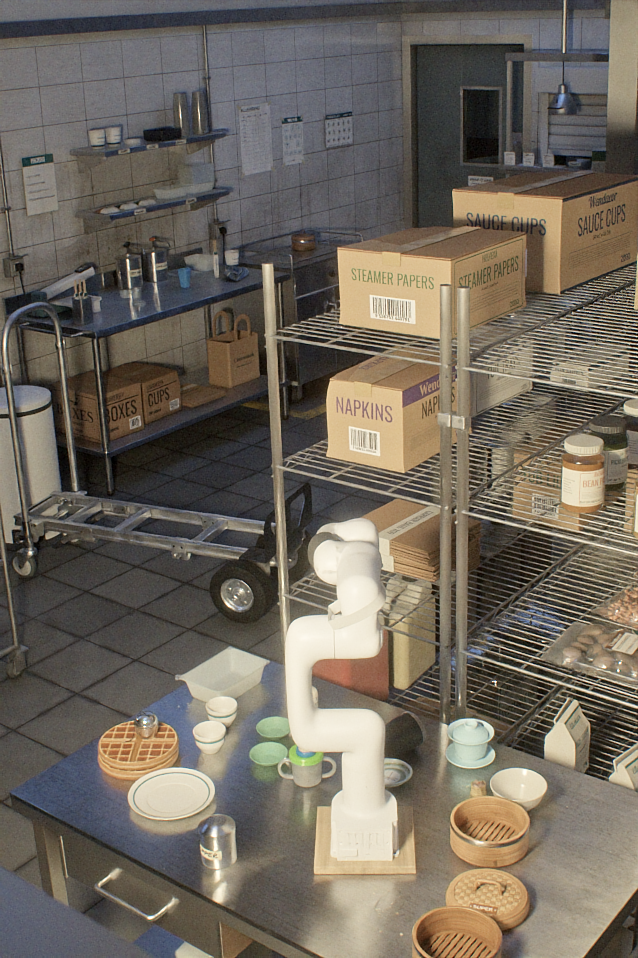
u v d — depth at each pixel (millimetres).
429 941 2135
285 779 2627
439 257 2670
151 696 4486
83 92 6534
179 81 7070
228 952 2352
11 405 5151
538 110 8206
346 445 2933
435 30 8493
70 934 434
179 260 7306
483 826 2436
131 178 6925
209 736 2760
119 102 6745
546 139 8130
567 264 3089
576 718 2880
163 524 5967
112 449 6288
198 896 2300
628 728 4168
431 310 2720
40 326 6233
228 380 7185
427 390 2875
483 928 2128
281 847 2413
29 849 3680
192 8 7037
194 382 7337
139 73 6818
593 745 4083
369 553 2304
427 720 2821
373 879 2314
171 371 6759
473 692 3303
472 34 8331
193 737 2791
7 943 417
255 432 7180
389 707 2879
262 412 7522
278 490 2962
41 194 6428
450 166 8811
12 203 6310
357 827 2317
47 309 5305
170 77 7009
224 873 2346
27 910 445
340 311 2875
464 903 2197
